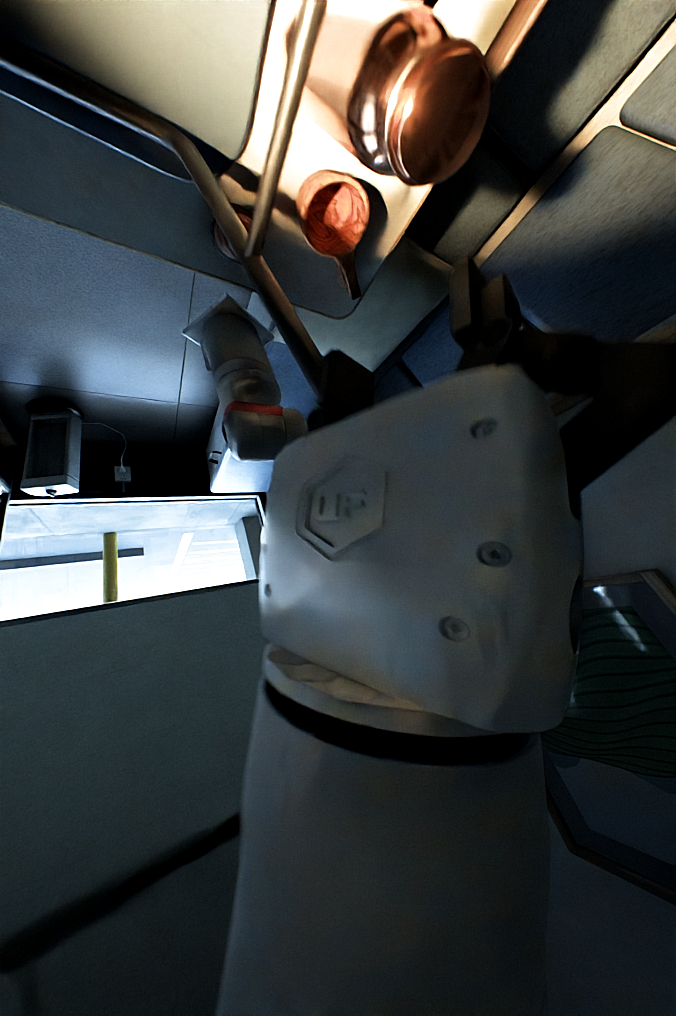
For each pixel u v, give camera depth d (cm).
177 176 33.0
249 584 154.7
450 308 10.0
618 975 67.3
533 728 5.3
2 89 25.8
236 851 102.4
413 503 7.2
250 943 6.1
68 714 103.6
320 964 5.1
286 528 10.8
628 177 52.5
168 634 128.3
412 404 8.1
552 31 44.1
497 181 60.0
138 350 119.2
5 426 129.1
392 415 8.5
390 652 6.6
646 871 61.2
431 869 5.1
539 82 48.6
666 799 58.4
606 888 68.2
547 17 42.8
